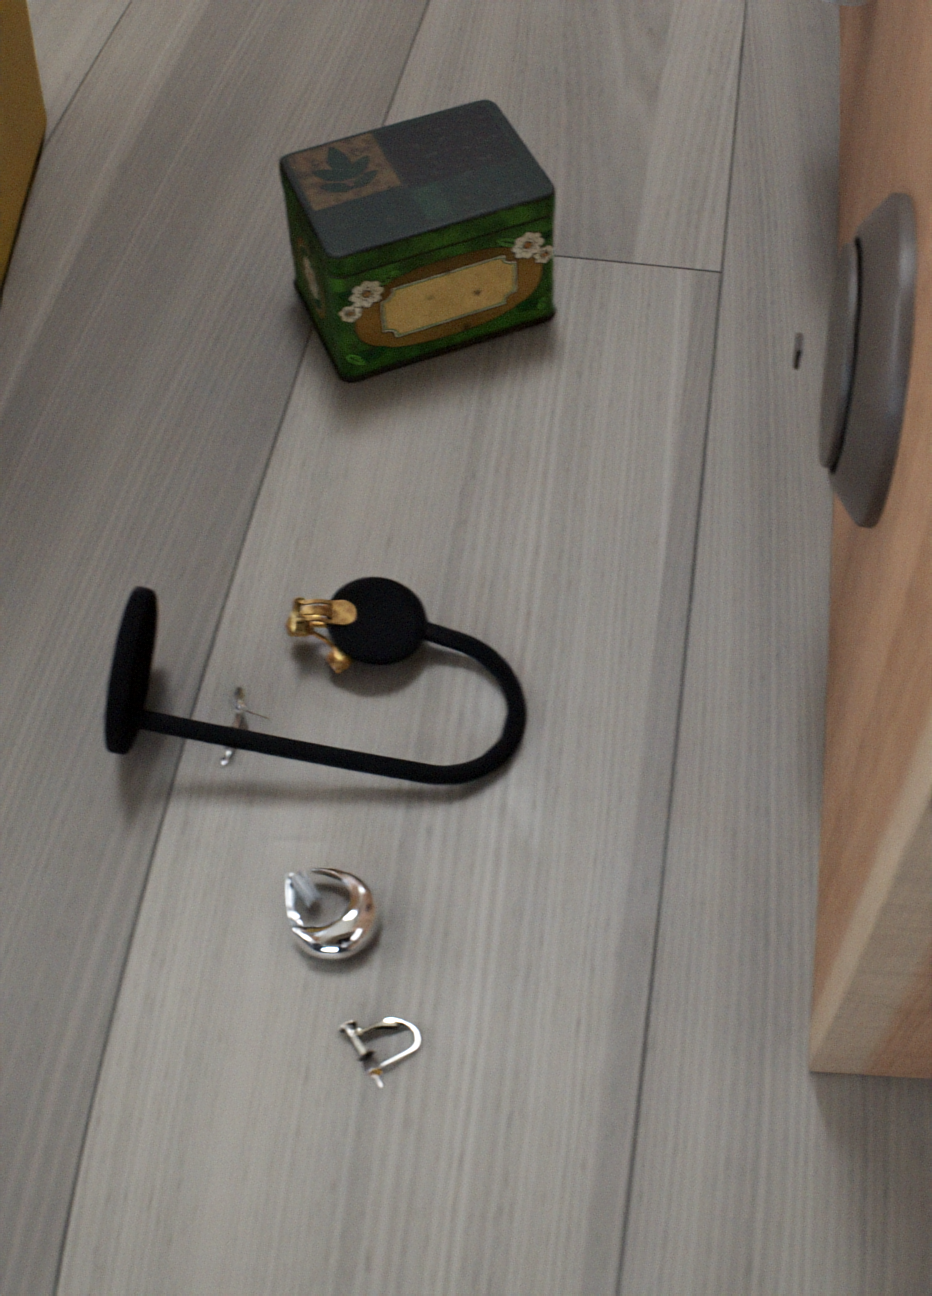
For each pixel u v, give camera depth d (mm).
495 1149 405
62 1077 407
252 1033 422
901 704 343
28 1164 388
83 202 646
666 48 730
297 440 565
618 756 488
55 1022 418
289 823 467
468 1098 414
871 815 368
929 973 363
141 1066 412
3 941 433
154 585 521
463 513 547
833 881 425
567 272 627
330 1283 375
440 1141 405
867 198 538
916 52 431
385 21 737
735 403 586
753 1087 420
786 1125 413
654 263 633
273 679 500
